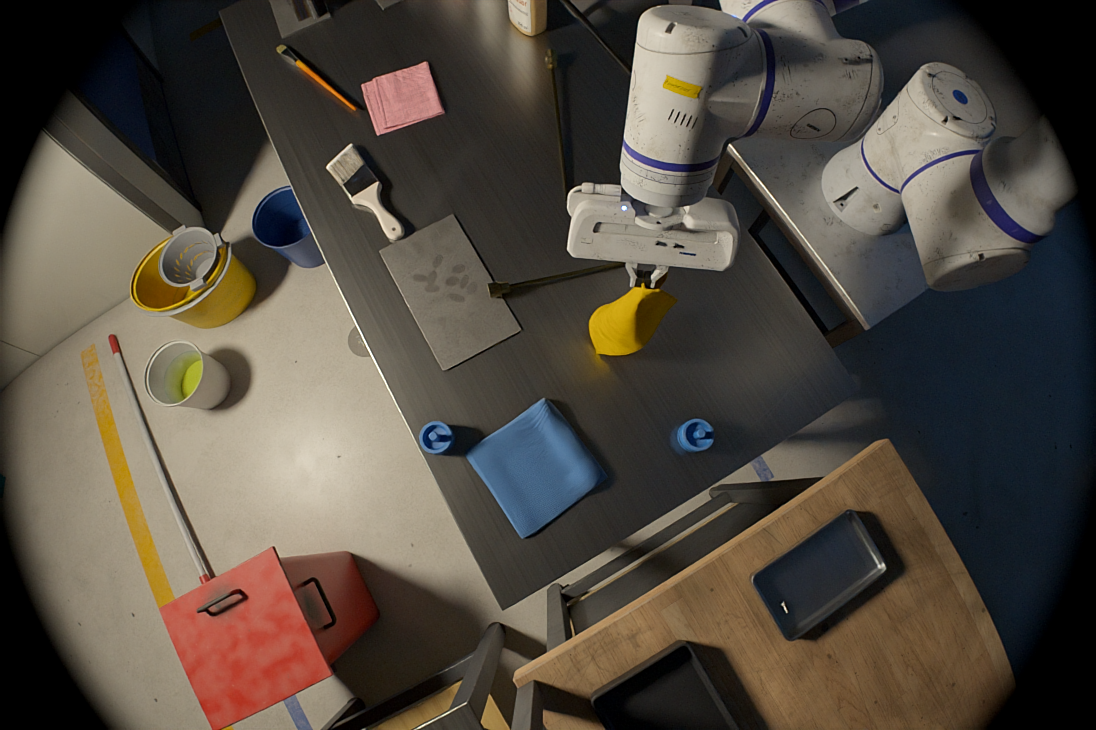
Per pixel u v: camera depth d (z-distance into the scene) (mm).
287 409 1687
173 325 1763
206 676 1018
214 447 1654
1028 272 1830
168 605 1055
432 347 820
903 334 1758
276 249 1635
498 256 863
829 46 398
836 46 399
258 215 1645
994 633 722
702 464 777
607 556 1574
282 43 992
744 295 846
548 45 981
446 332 826
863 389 1707
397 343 824
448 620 1526
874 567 751
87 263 1531
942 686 705
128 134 1496
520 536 746
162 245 1564
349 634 1243
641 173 477
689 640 732
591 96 948
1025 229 559
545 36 988
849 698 706
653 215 540
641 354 820
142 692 1444
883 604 741
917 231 718
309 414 1683
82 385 1706
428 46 982
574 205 554
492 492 761
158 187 1576
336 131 929
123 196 1413
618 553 1577
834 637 730
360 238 872
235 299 1695
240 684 1016
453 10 1009
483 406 799
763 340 827
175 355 1601
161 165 1682
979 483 1622
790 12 412
